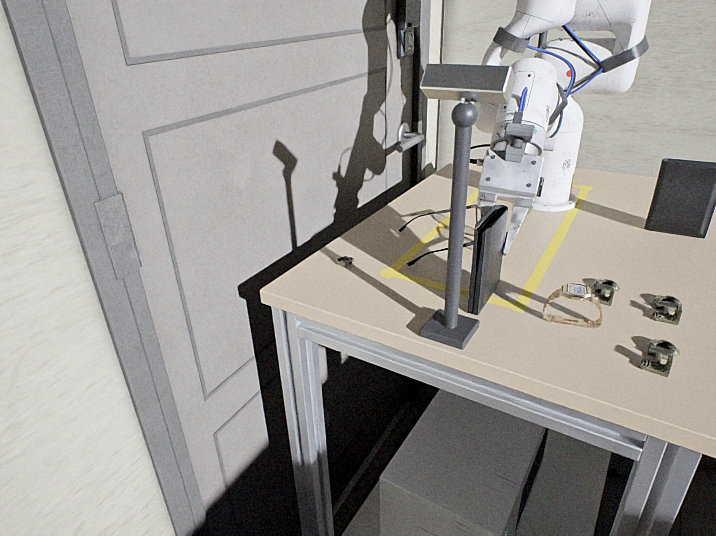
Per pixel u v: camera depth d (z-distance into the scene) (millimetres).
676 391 547
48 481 629
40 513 629
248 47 770
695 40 1119
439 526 941
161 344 749
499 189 709
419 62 1272
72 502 667
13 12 477
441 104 1478
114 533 742
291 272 821
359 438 1505
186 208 734
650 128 1235
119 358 676
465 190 559
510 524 945
